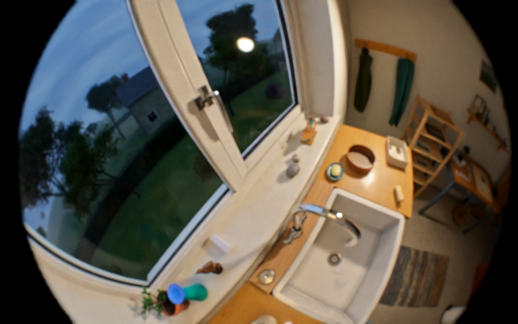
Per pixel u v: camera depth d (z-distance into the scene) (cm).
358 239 25.3
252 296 42.0
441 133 59.3
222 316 35.7
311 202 64.8
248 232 48.5
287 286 57.8
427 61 43.7
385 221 53.6
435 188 101.6
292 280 59.7
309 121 69.8
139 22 10.3
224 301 36.9
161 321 20.2
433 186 105.0
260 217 51.6
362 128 153.1
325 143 68.9
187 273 39.8
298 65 62.9
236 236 48.3
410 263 68.8
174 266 37.7
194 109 30.4
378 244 55.8
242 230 49.5
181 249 41.7
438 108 58.0
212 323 32.8
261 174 65.2
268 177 63.2
